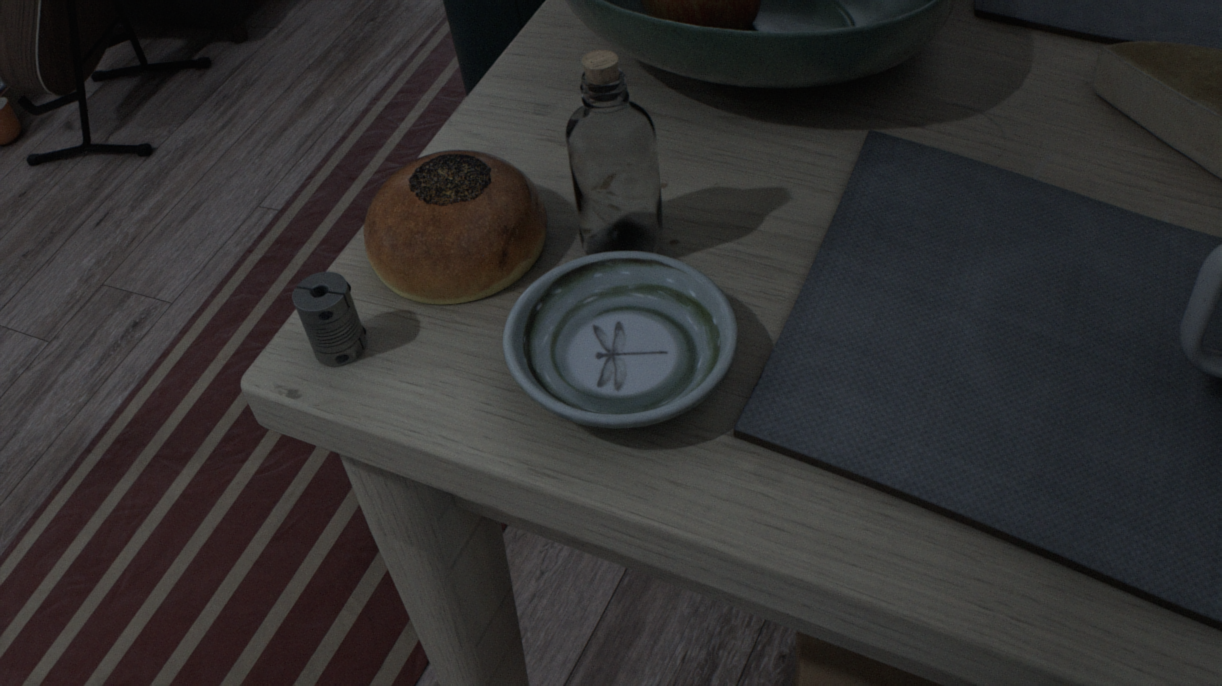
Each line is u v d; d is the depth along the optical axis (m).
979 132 0.424
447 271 0.454
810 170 0.447
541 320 0.427
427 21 2.089
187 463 1.498
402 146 1.815
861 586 0.318
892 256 0.391
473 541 0.569
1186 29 0.407
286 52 2.188
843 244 0.405
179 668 1.282
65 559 1.460
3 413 1.720
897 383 0.354
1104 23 0.432
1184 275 0.324
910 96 0.456
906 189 0.411
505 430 0.415
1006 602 0.291
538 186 0.502
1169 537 0.268
